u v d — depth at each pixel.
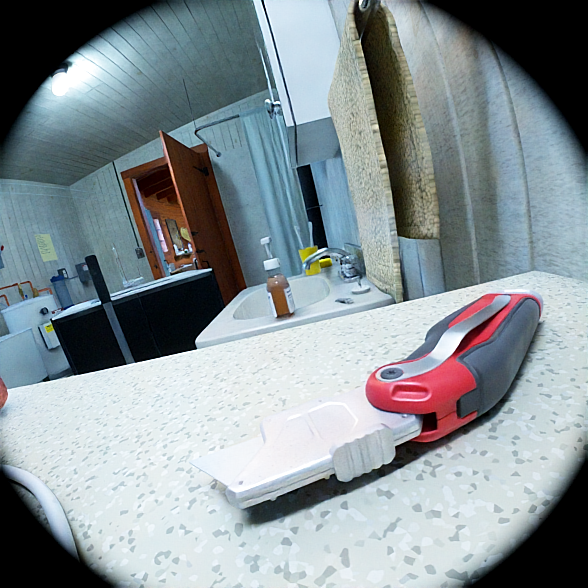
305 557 0.060
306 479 0.070
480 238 0.279
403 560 0.053
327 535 0.064
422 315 0.180
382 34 0.249
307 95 0.557
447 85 0.257
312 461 0.072
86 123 2.054
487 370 0.081
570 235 0.168
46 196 2.647
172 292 1.662
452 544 0.053
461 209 0.300
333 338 0.181
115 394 0.178
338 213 1.202
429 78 0.280
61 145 2.167
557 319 0.128
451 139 0.280
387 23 0.230
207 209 2.799
